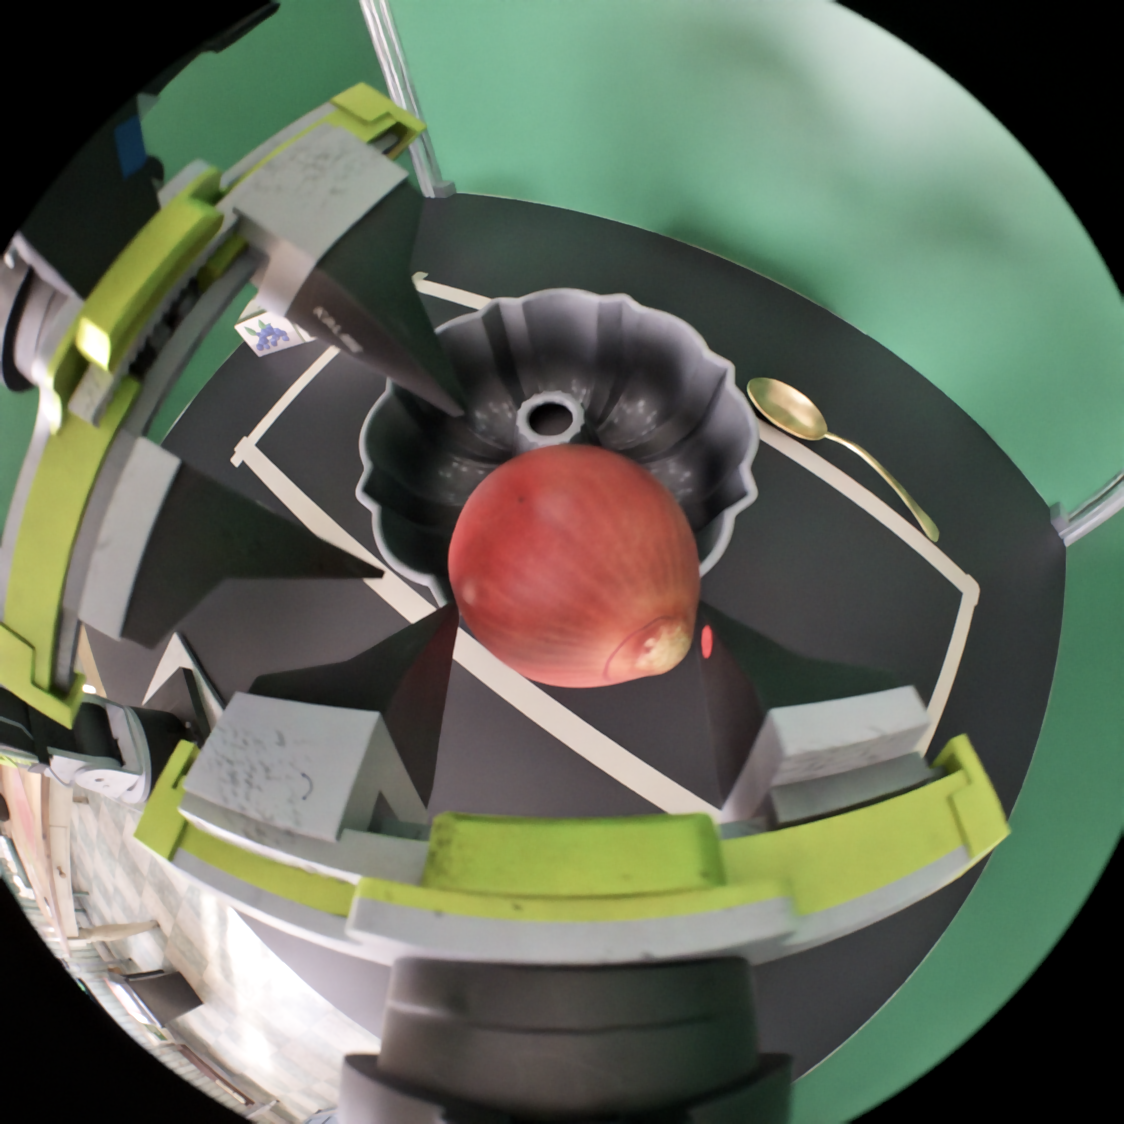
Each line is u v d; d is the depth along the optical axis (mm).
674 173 368
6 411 156
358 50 221
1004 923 99
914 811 56
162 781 63
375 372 431
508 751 305
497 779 299
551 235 487
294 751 67
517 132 402
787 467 351
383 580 354
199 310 64
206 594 72
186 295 61
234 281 68
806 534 331
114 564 53
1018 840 167
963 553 306
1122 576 132
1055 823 121
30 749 96
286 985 756
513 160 460
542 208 518
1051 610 264
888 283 314
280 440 419
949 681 273
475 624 116
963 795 52
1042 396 223
